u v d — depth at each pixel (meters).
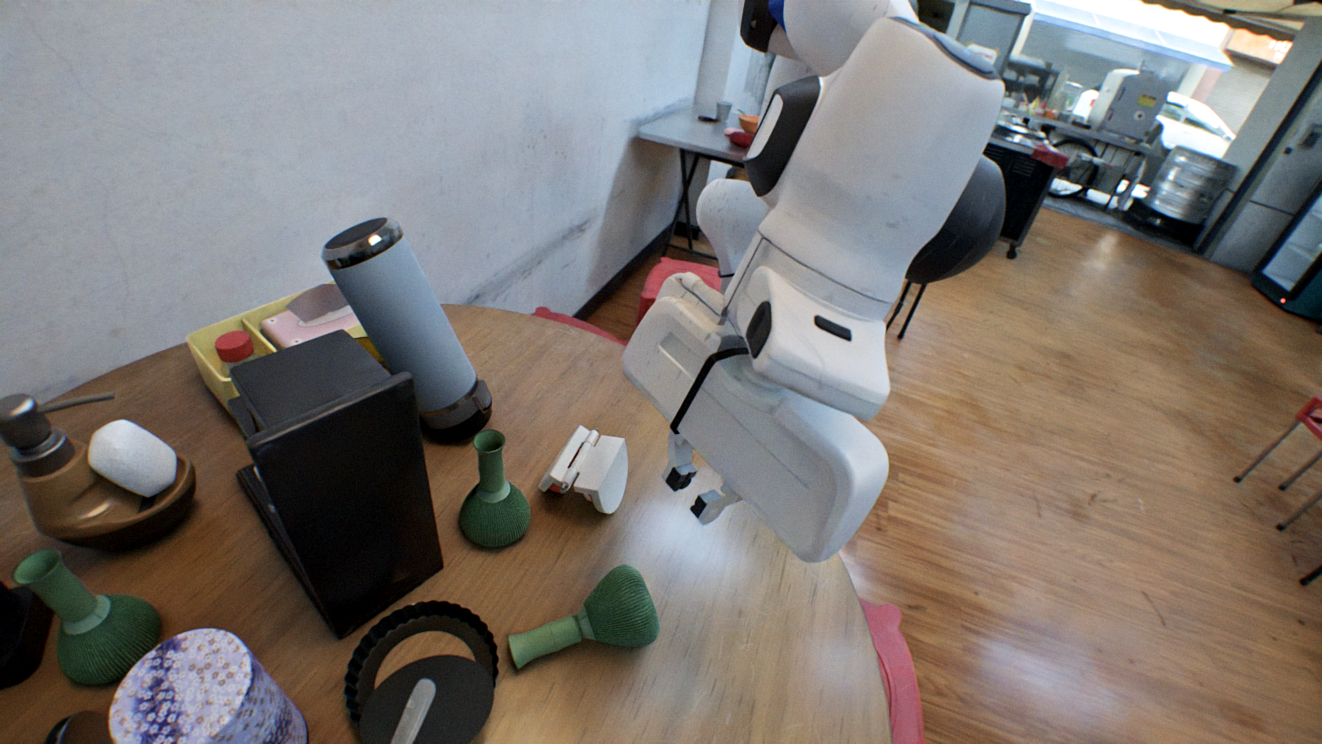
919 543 1.523
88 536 0.393
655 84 2.109
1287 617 1.416
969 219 0.324
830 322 0.258
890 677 0.738
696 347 0.351
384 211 1.017
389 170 0.993
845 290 0.264
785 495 0.306
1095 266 3.893
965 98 0.225
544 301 1.831
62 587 0.313
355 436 0.336
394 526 0.404
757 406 0.311
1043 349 2.622
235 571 0.442
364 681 0.391
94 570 0.415
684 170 2.248
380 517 0.387
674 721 0.404
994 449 1.917
